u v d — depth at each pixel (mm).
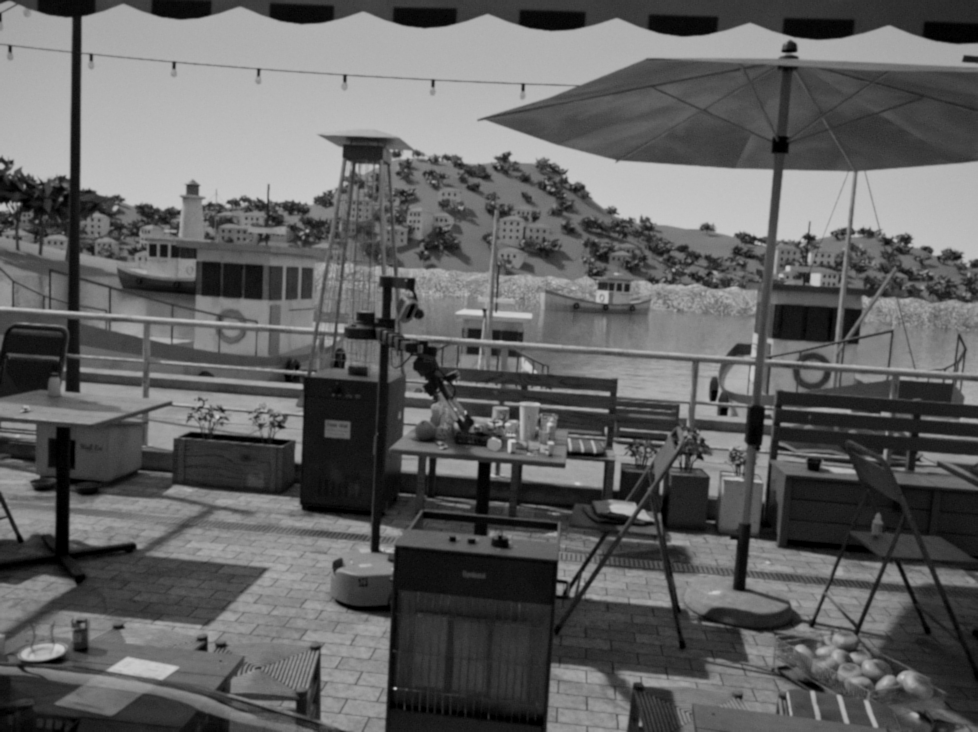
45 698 1912
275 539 4483
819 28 1896
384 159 4965
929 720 2937
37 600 3521
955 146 3995
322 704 2826
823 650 3174
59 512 3927
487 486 3704
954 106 3606
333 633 3377
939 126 3846
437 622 2217
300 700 2280
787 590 4183
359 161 5055
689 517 5119
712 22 1926
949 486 4760
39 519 4575
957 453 5087
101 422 3586
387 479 5057
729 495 5065
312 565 4128
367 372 5109
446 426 3798
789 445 7757
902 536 3614
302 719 2285
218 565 4051
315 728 2594
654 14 1935
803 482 4837
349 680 3001
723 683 3152
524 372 5325
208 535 4481
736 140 4463
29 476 5424
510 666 2207
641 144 4625
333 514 4998
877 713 2294
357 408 4944
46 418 3569
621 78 3068
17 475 5431
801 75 3779
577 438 5506
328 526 4762
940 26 1867
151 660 2122
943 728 2918
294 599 3696
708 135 4444
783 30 1908
